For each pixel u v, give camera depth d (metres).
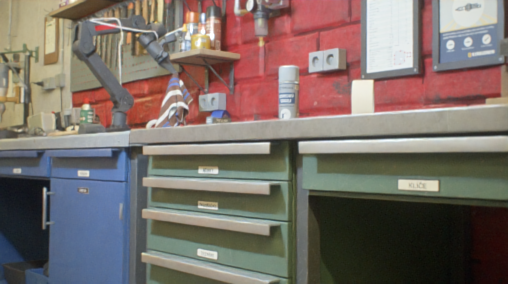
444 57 1.919
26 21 4.589
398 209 1.682
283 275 1.443
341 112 2.258
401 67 2.039
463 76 1.885
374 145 1.211
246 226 1.495
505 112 1.010
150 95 3.268
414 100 2.017
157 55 2.619
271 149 1.487
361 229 1.590
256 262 1.516
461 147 1.069
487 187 1.068
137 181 2.022
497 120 1.020
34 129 3.461
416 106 2.019
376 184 1.247
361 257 1.588
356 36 2.208
